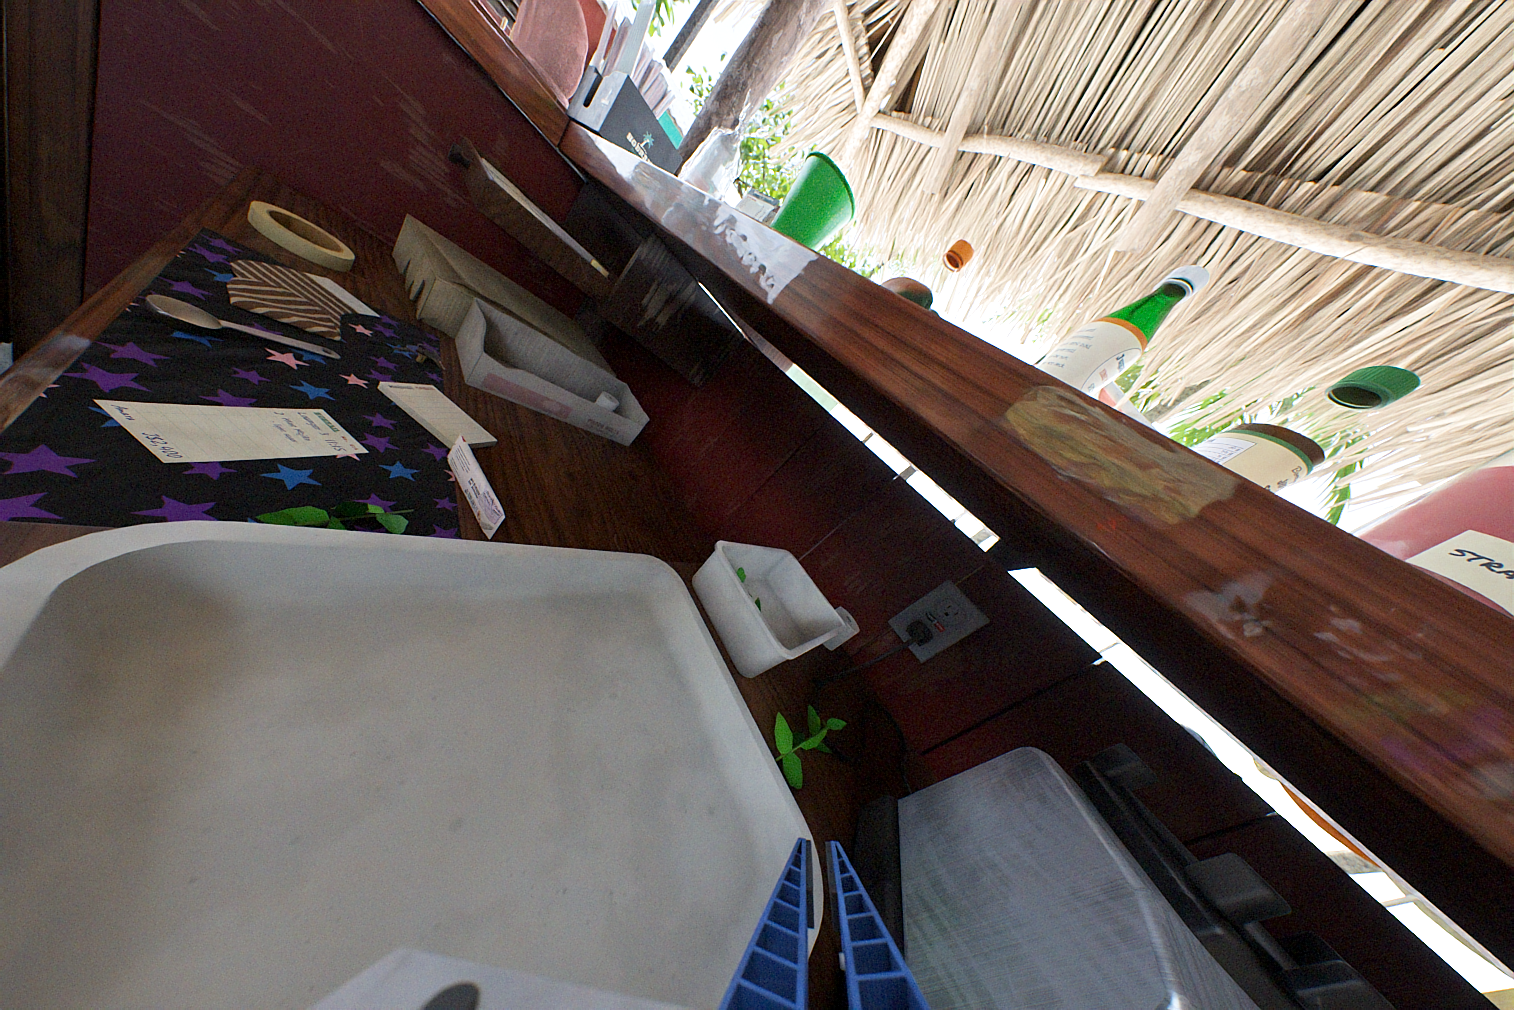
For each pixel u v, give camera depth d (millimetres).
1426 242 743
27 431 220
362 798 132
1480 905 157
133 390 271
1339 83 775
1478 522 161
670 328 746
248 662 135
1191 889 157
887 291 255
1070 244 1216
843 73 1542
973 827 226
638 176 515
